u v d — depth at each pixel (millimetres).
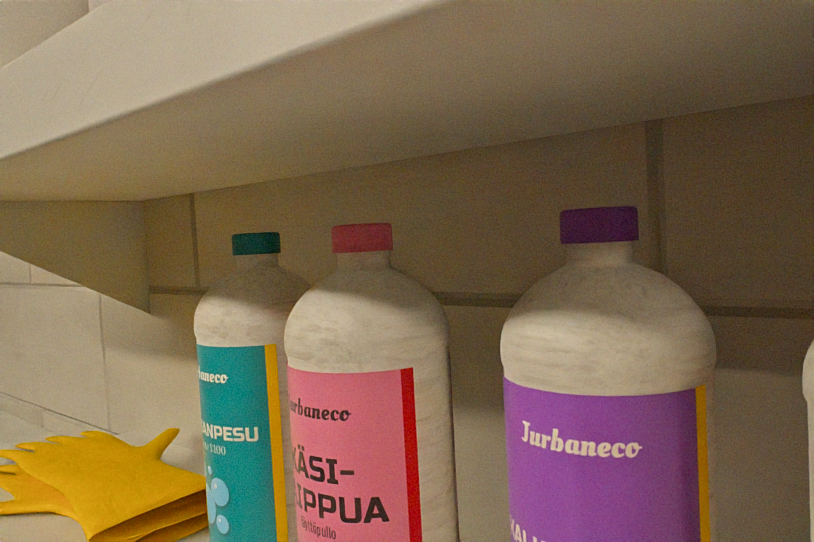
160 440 664
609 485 234
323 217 563
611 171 389
